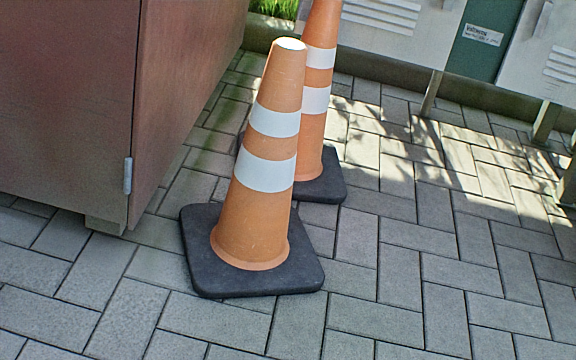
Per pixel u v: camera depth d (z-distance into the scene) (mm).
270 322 1088
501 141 1902
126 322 1016
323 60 1303
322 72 1318
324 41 1281
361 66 2075
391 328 1128
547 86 1421
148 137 1073
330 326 1106
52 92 979
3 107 1010
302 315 1114
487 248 1401
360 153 1651
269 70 985
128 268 1125
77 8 888
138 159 1041
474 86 2049
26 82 975
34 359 909
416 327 1142
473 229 1455
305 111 1359
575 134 1934
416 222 1437
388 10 1379
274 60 972
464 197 1571
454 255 1355
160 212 1280
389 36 1419
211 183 1404
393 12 1379
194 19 1198
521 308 1242
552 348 1156
